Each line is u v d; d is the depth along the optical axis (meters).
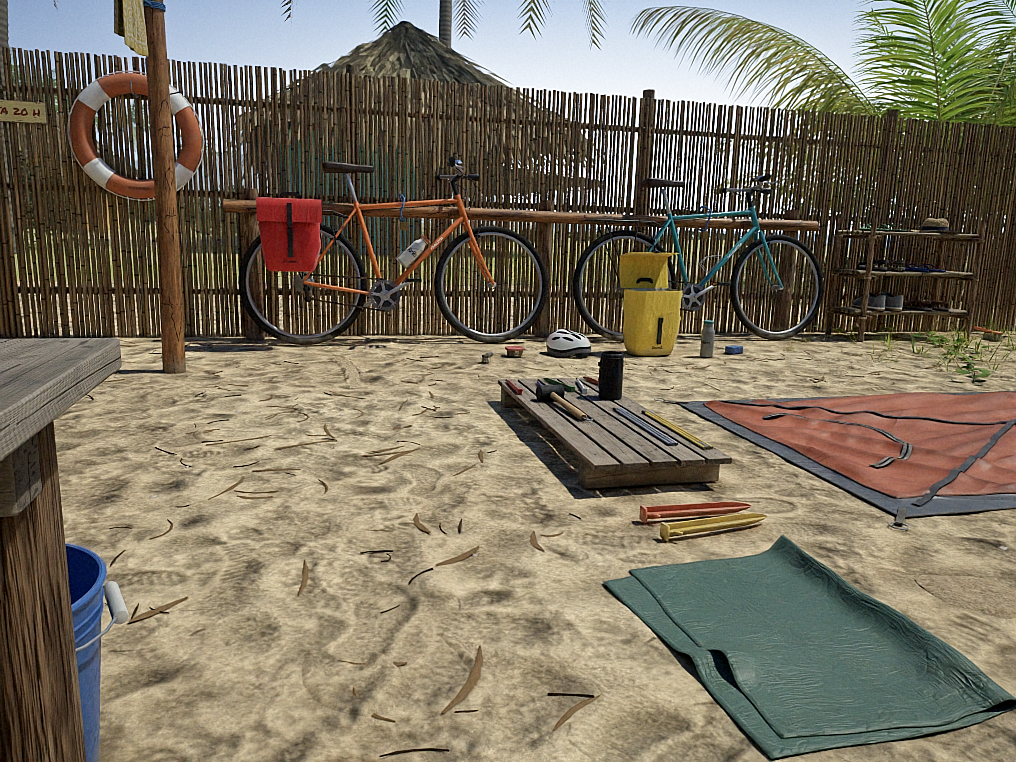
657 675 1.206
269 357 3.836
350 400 2.962
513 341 4.598
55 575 0.525
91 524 1.719
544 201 4.608
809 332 5.409
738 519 1.808
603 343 4.639
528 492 2.018
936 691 1.174
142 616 1.331
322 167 4.124
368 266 4.538
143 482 1.999
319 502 1.889
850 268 5.397
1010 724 1.109
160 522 1.738
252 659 1.219
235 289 4.377
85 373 0.487
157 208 3.229
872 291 5.482
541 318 4.746
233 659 1.217
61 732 0.541
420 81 4.403
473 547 1.660
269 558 1.572
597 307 4.966
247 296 4.097
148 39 3.093
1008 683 1.213
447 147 4.520
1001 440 2.549
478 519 1.819
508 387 2.863
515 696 1.138
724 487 2.110
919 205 5.445
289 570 1.521
